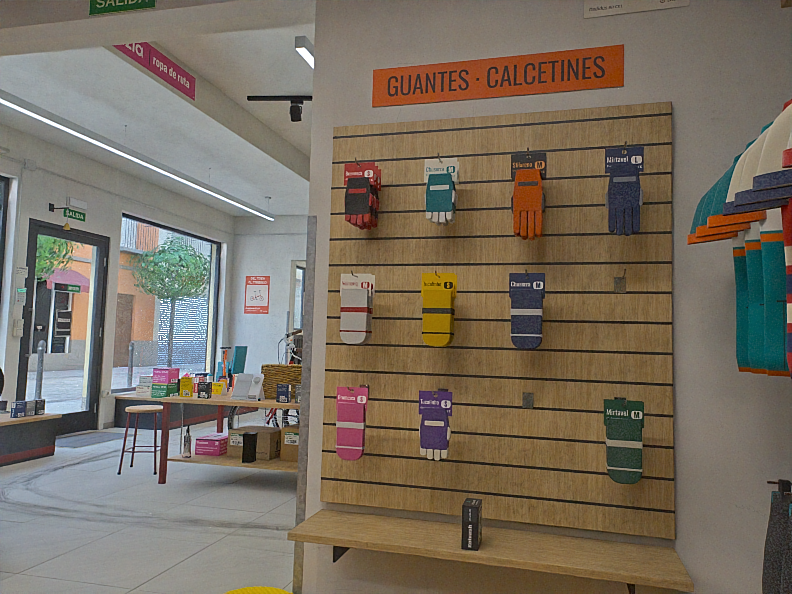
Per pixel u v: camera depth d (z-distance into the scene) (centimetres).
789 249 118.2
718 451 170.4
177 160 667.3
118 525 345.9
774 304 130.1
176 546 313.2
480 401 186.2
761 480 167.2
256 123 530.9
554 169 185.9
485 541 170.7
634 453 161.8
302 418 203.1
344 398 185.2
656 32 183.5
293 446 443.4
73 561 291.0
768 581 140.3
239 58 420.4
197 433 677.0
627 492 173.5
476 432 185.8
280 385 433.3
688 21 181.4
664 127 178.6
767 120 173.8
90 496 406.3
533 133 188.5
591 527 175.3
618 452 162.8
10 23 249.2
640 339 175.7
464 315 189.6
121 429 694.6
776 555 140.0
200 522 354.0
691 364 173.8
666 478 171.1
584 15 189.2
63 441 607.8
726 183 134.2
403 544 166.2
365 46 208.0
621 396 175.9
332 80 210.2
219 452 458.8
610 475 162.9
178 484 443.1
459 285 190.8
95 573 276.9
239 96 485.8
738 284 151.9
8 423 493.4
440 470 187.8
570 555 161.7
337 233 202.9
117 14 236.0
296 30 380.2
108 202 699.2
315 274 206.2
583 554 162.9
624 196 167.5
